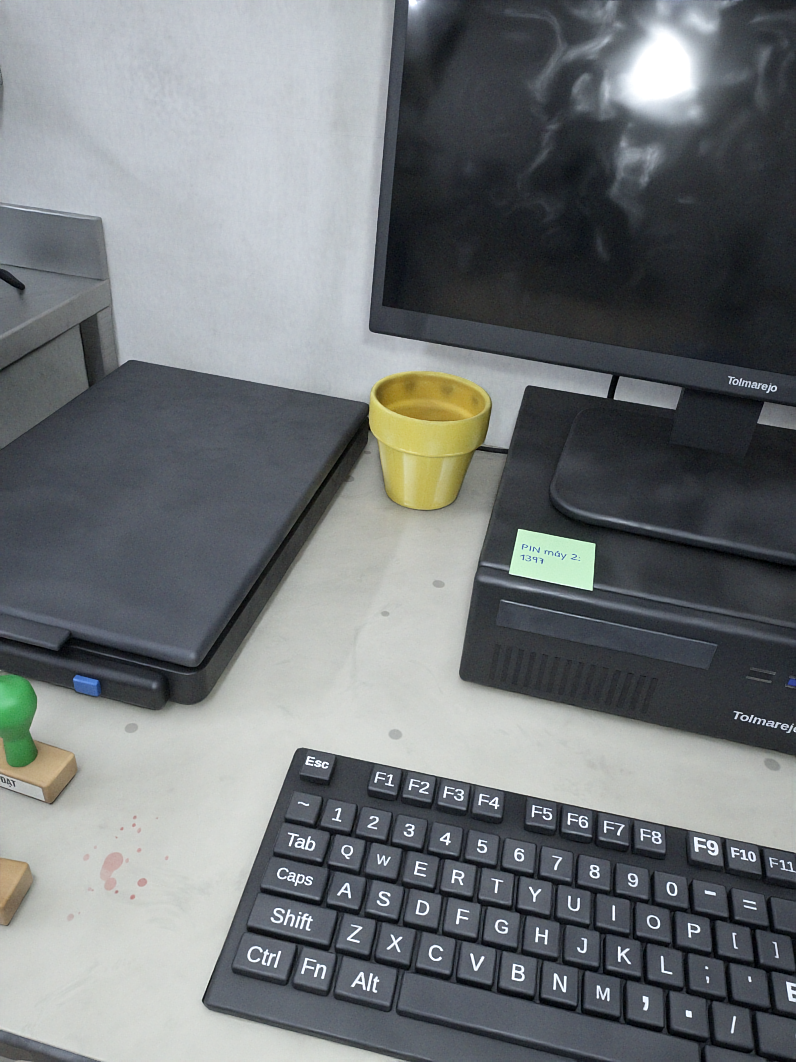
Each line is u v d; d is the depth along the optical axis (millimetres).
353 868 402
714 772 498
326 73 681
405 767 483
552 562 501
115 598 512
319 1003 361
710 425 605
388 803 440
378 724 509
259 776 469
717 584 496
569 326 515
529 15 444
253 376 854
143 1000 364
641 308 499
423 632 583
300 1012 358
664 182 464
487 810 431
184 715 502
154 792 455
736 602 483
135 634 487
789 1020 360
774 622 472
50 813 439
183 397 751
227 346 842
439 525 698
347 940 375
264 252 778
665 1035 352
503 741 505
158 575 534
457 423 650
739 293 481
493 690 541
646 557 514
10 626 490
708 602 481
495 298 519
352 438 744
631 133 458
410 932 379
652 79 443
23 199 806
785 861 419
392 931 379
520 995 364
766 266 471
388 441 670
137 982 371
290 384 849
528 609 488
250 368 850
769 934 389
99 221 792
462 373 798
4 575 522
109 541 561
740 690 486
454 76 467
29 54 729
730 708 495
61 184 789
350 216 741
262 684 529
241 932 383
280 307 805
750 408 591
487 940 379
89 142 760
